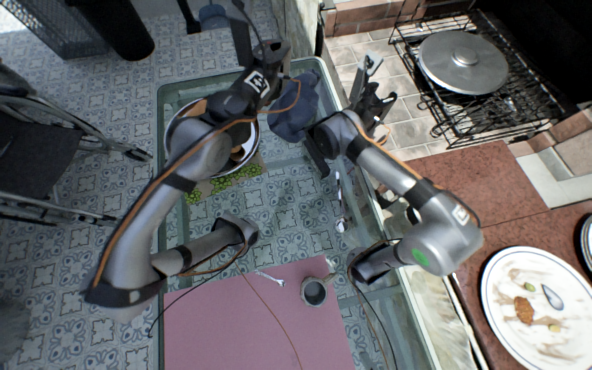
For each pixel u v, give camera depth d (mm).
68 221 1399
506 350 479
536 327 489
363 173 828
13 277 1422
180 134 296
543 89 819
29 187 1126
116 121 1859
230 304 672
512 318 495
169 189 286
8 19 2344
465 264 543
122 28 1838
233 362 619
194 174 298
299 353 626
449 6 1063
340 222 736
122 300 269
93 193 1627
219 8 2281
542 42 977
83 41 2005
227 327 650
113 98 1949
